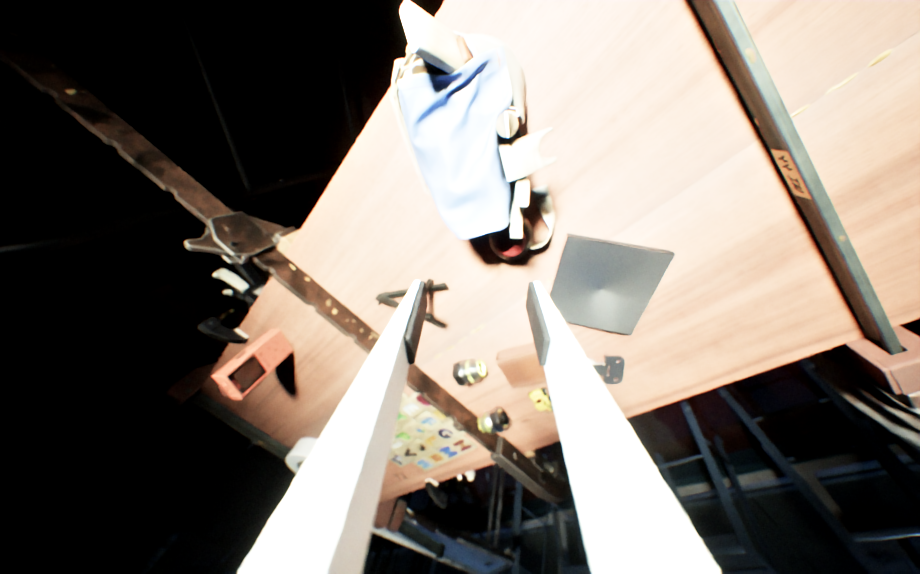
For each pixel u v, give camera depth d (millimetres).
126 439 4231
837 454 1663
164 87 1475
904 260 353
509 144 268
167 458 4305
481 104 270
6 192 1804
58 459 3903
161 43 1370
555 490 709
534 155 270
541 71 328
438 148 286
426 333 569
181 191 463
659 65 307
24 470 3690
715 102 313
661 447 2116
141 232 2029
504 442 671
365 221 469
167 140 1624
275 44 1280
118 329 2738
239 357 570
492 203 304
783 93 299
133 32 1369
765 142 320
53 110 1668
